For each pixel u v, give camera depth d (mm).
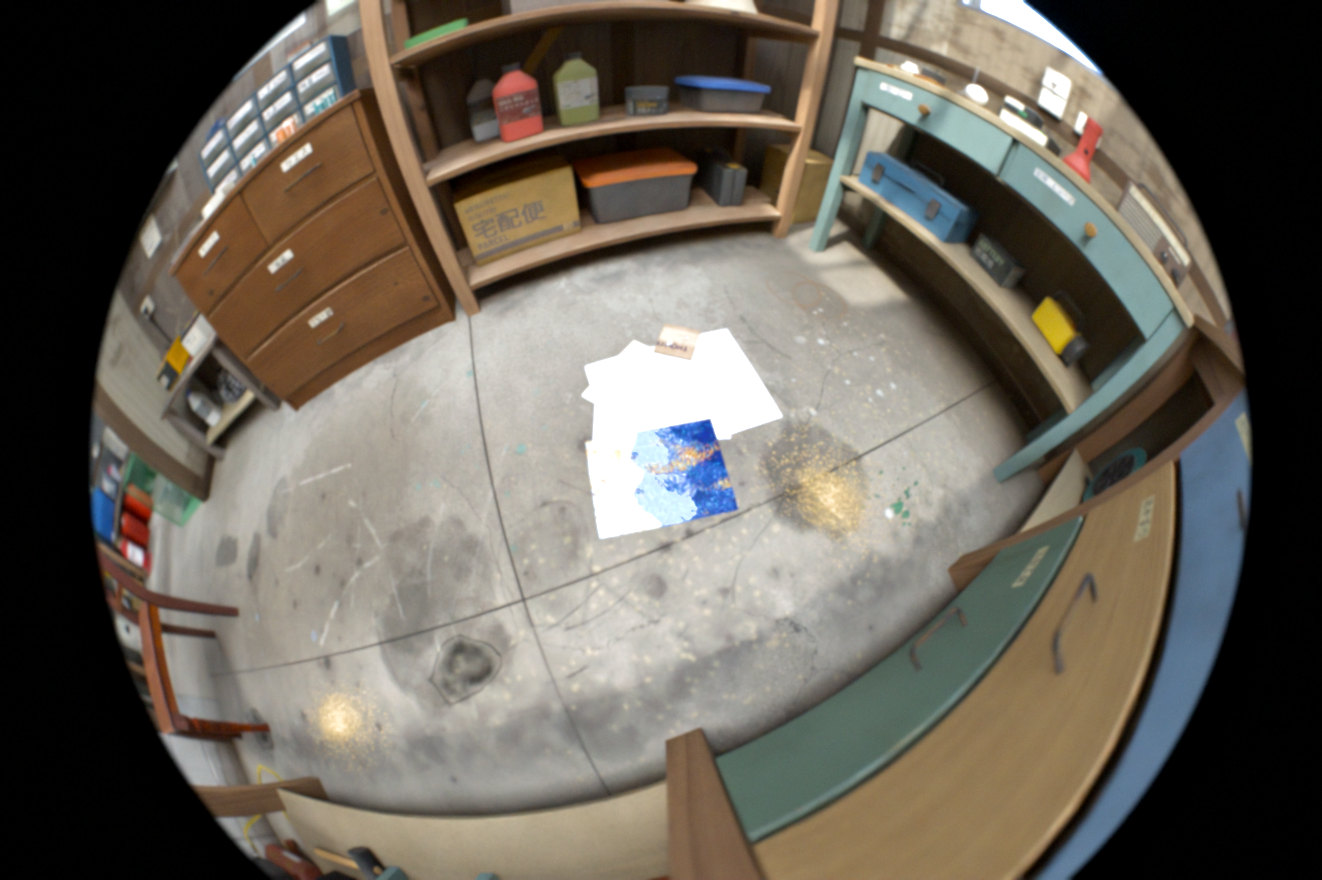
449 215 889
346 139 311
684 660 585
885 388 858
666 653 590
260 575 555
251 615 491
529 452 755
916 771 156
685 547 676
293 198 326
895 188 712
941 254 666
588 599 629
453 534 669
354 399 821
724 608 627
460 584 625
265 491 673
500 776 457
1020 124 262
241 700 334
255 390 675
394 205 541
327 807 203
